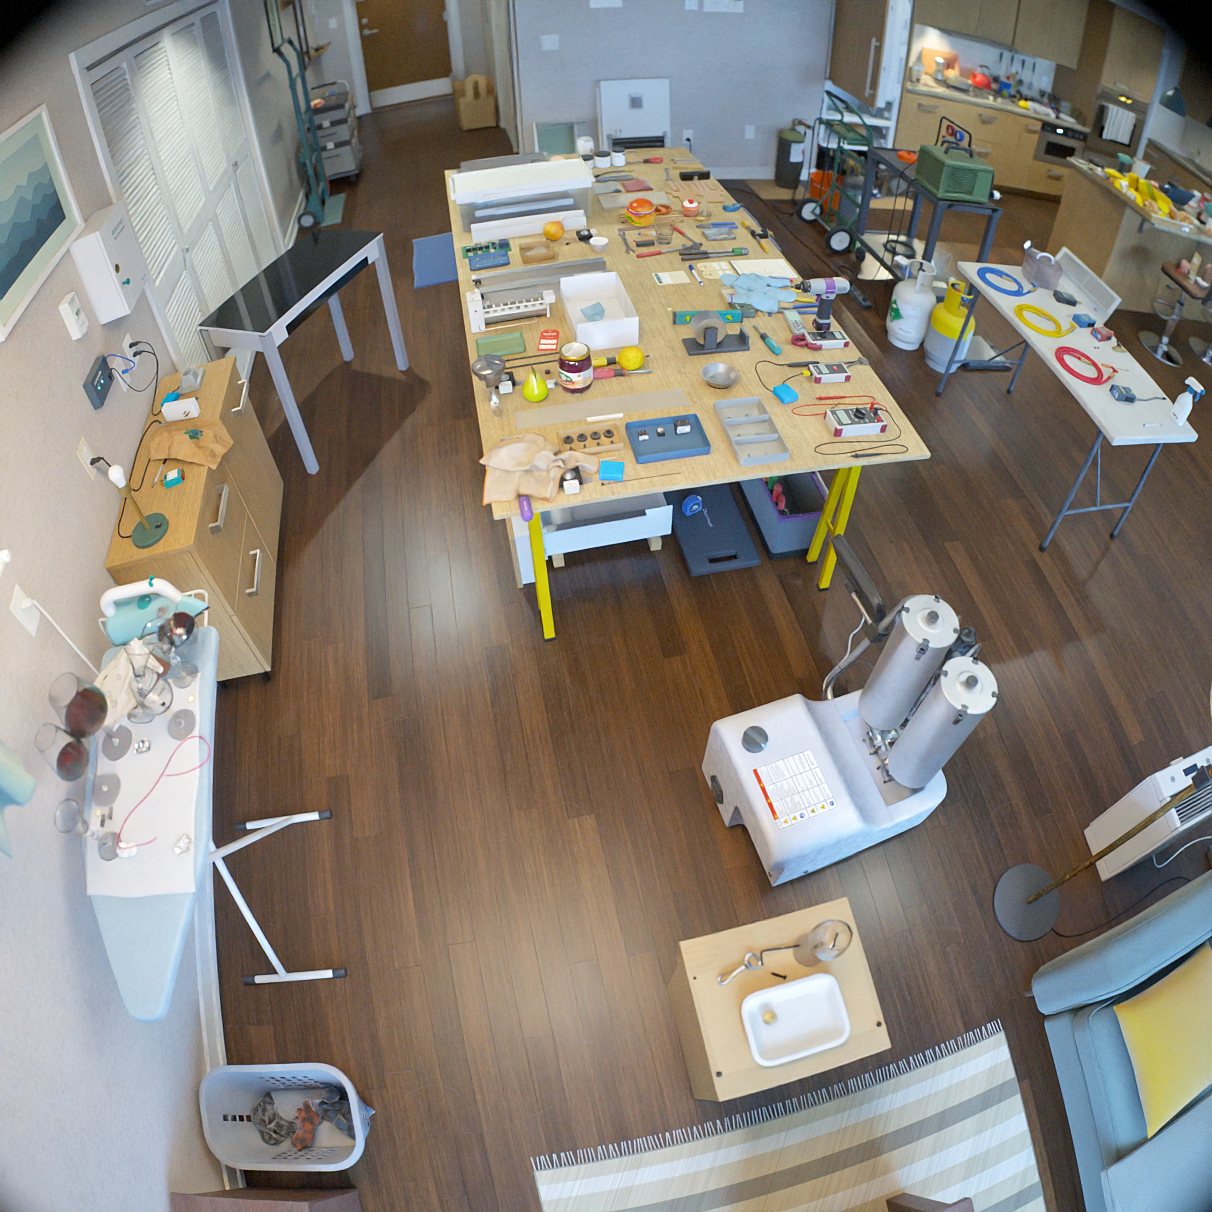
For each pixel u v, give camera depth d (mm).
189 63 2408
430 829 2253
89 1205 938
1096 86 4032
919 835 2198
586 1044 1897
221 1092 1611
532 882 2162
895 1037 1858
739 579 2745
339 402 3375
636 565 2787
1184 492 3062
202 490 1961
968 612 2654
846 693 2482
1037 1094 1696
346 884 2152
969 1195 1543
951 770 2312
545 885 2157
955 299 3127
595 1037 1908
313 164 4312
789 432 2015
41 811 1330
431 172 5009
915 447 1991
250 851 2201
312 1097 1780
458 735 2427
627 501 2885
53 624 1454
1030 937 1966
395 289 3945
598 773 2349
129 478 2009
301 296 2583
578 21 3600
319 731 2437
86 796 1363
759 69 4048
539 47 3725
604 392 2112
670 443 1985
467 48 5927
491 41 5225
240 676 2391
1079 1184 1492
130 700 1473
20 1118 877
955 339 3263
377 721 2456
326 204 4796
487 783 2335
